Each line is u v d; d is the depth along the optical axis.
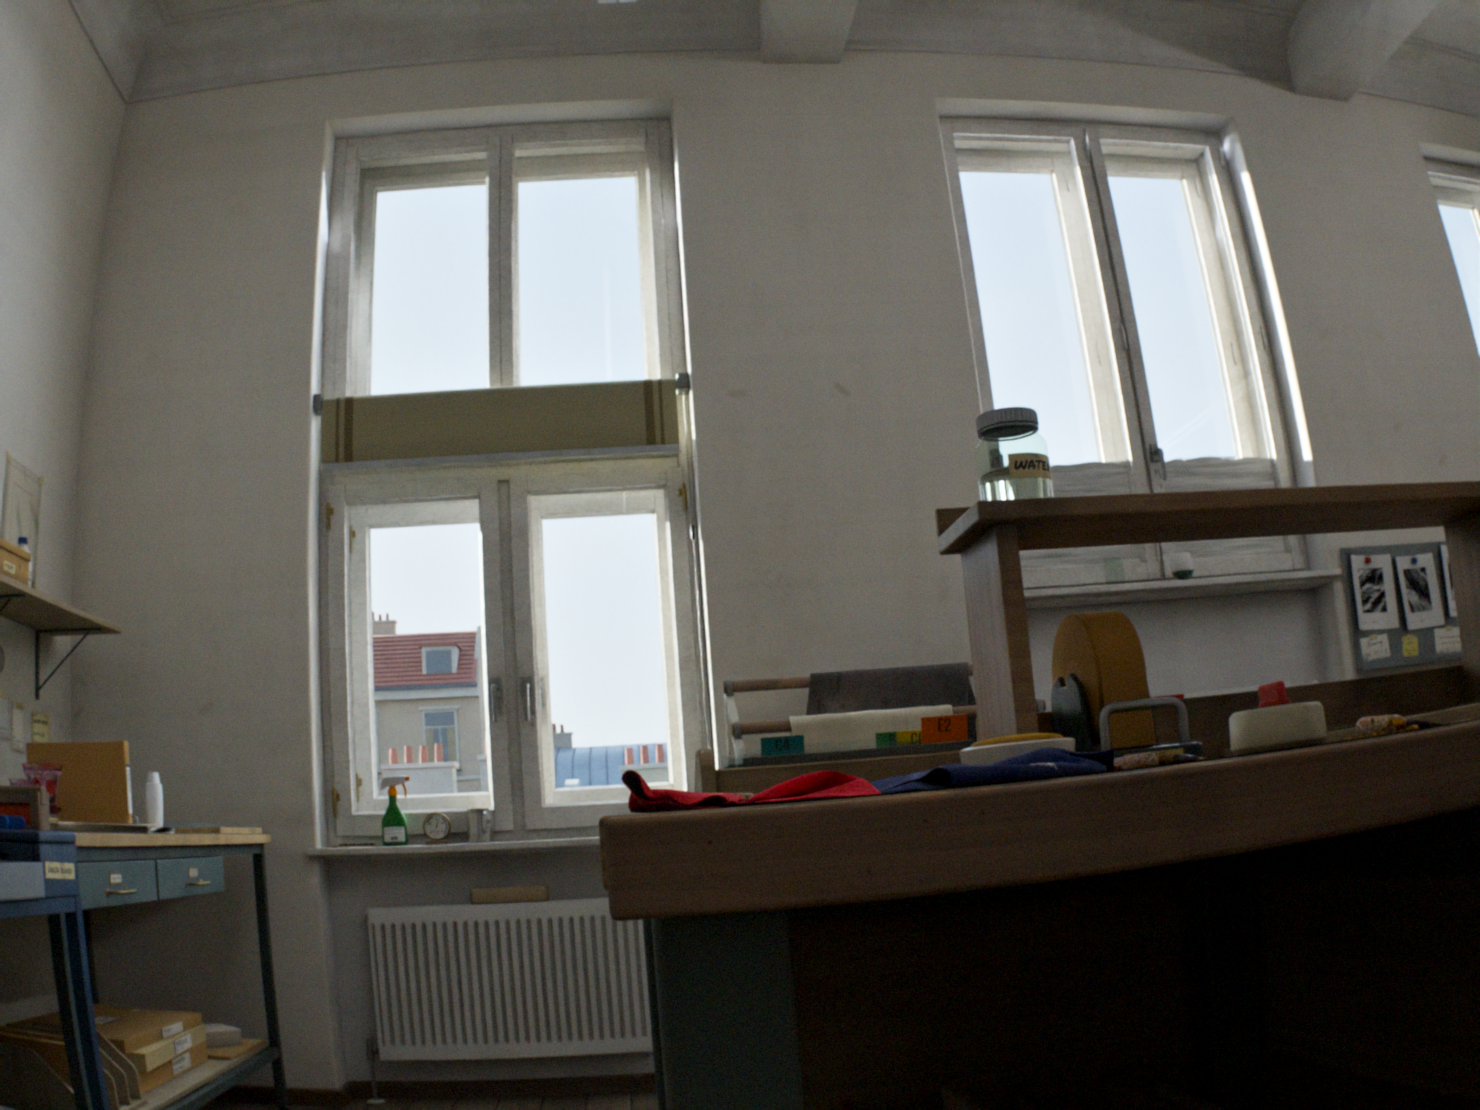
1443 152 4.834
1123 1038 1.199
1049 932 1.218
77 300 3.907
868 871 0.508
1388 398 4.436
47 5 3.298
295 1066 3.586
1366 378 4.444
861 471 4.169
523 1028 3.721
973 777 0.763
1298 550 4.392
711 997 0.528
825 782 0.746
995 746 1.014
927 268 4.354
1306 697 1.319
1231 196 4.720
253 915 3.681
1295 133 4.668
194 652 3.841
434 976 3.731
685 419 4.193
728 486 4.118
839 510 4.134
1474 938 0.811
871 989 1.191
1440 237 4.644
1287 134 4.661
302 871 3.728
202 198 4.180
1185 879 1.241
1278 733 0.822
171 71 4.246
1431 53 4.687
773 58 4.451
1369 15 4.052
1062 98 4.575
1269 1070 1.202
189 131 4.235
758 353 4.227
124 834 2.466
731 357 4.215
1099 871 0.517
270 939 3.572
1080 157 4.663
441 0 4.276
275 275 4.139
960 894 1.189
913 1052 1.180
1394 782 0.537
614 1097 3.719
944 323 4.313
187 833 3.181
